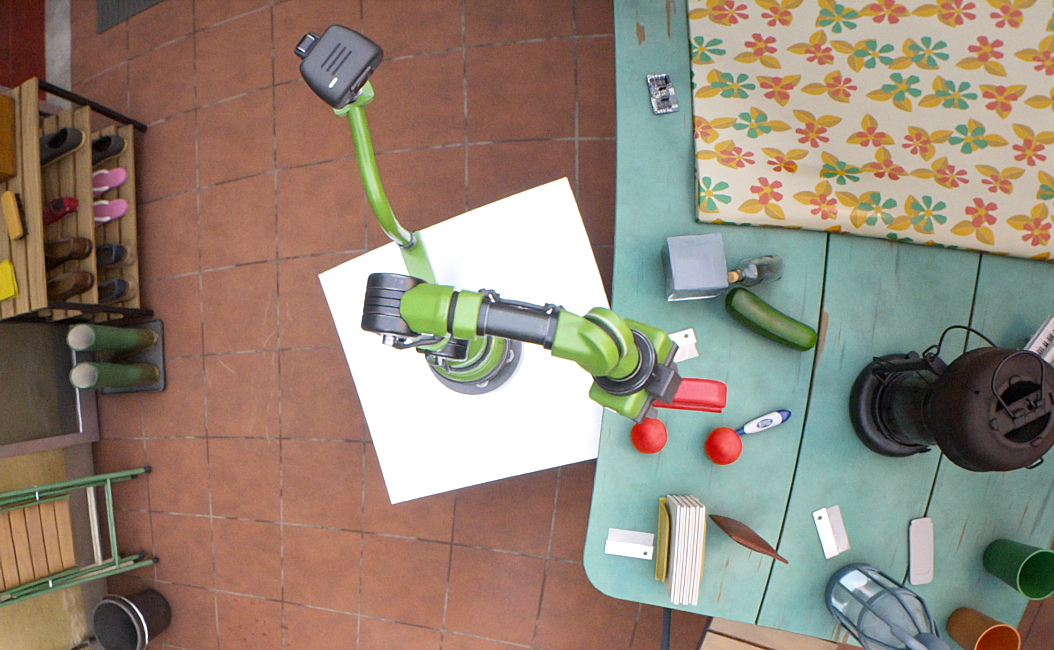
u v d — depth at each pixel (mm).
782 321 566
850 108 412
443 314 464
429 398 1022
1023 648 915
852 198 454
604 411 781
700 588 804
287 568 2049
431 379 1005
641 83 537
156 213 1702
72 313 1692
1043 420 307
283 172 1458
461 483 1061
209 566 2216
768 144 491
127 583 2472
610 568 872
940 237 416
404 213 1367
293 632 2147
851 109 412
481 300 453
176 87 1458
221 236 1641
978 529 528
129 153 1555
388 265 947
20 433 1940
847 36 370
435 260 904
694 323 659
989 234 377
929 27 312
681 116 534
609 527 848
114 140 1496
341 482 1818
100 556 2228
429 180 1293
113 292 1785
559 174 1134
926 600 605
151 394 2025
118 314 1846
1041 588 450
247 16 1252
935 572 585
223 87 1399
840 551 661
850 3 347
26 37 1571
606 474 818
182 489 2132
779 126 472
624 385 476
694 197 580
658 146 571
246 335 1756
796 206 500
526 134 1121
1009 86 293
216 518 2111
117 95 1552
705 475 738
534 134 1112
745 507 722
